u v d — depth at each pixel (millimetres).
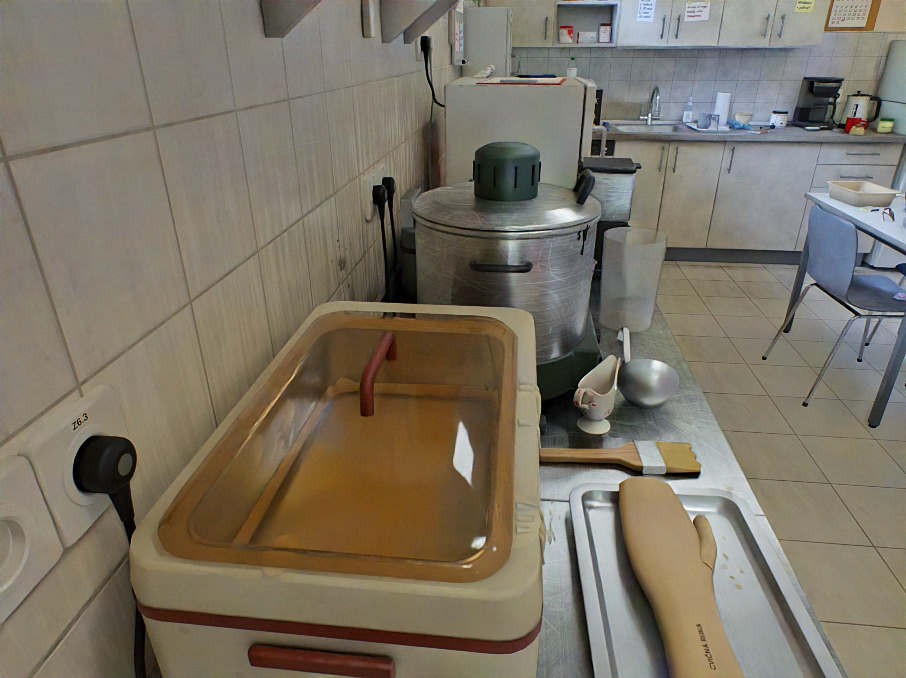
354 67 1018
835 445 2324
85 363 409
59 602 395
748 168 3955
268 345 712
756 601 621
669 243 4228
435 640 384
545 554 684
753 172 3962
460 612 373
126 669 469
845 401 2613
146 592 398
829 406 2577
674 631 548
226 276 602
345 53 964
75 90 389
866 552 1831
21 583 351
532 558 390
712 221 4130
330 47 889
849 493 2073
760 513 742
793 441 2349
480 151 890
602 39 4011
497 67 2649
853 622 1608
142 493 479
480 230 819
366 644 394
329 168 909
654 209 4138
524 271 805
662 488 737
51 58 368
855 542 1868
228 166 596
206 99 549
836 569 1771
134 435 466
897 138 3743
